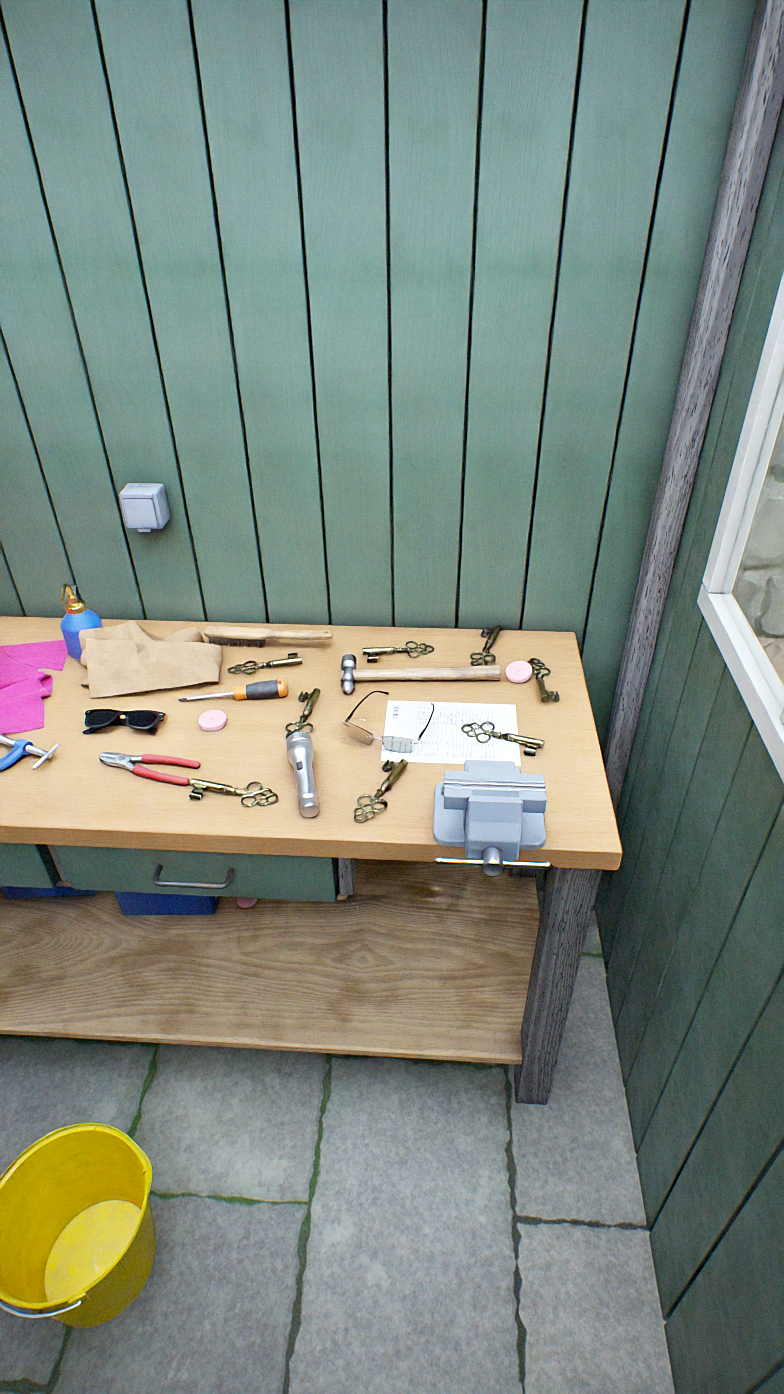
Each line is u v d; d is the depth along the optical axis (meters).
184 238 1.249
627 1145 1.647
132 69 1.122
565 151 1.147
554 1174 1.604
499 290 1.264
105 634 1.551
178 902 1.878
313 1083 1.758
